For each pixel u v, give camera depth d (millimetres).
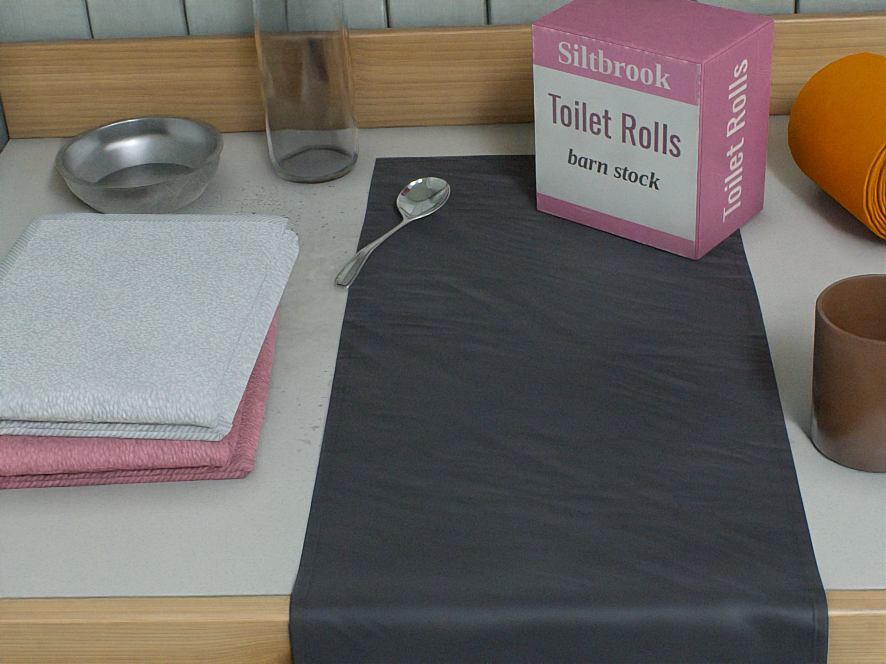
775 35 1363
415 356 1103
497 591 887
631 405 1038
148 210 1293
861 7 1366
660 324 1121
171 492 988
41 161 1411
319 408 1057
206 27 1405
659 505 949
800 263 1183
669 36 1150
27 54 1407
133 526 962
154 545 945
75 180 1282
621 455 992
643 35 1154
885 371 920
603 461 988
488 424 1029
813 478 964
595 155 1207
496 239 1239
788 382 1052
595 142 1201
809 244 1207
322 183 1342
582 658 882
